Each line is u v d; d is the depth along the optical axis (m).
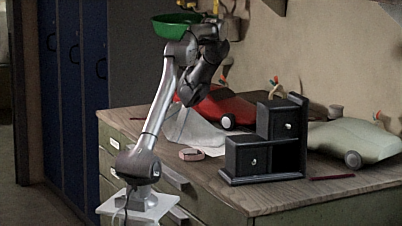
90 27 3.688
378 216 2.278
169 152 2.473
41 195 4.500
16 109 4.524
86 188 4.007
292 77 3.081
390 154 2.332
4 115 6.058
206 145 2.537
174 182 2.341
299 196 2.133
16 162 4.643
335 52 2.828
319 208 2.158
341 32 2.785
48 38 4.147
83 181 4.035
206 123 2.591
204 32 2.283
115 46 3.529
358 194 2.217
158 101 2.121
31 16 4.421
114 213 2.004
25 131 4.557
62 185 4.352
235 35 3.367
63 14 4.001
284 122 2.220
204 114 2.753
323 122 2.581
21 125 4.536
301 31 2.993
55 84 4.250
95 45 3.659
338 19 2.791
